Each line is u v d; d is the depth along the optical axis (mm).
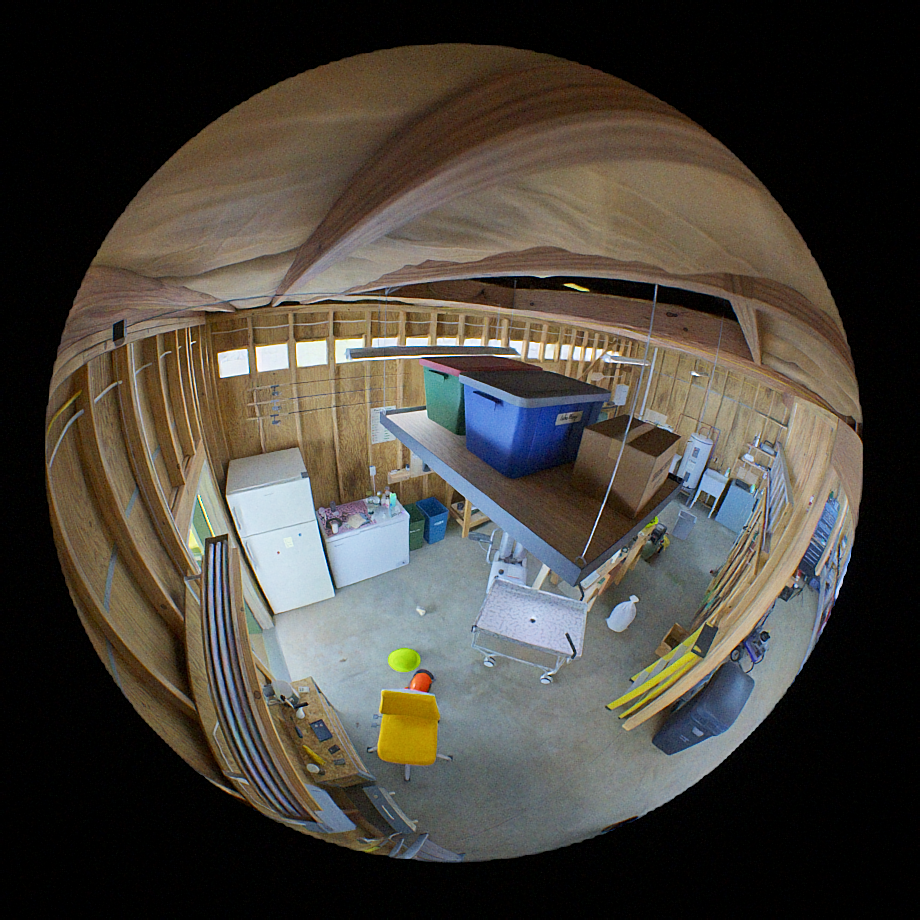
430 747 1477
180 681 538
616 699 2130
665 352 5818
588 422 1218
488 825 975
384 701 1525
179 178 61
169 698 362
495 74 56
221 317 2111
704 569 3725
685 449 5857
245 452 2818
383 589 3418
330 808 517
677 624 2669
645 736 1625
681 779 712
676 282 247
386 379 3454
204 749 319
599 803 983
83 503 337
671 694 1447
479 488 1056
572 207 195
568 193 176
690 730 1139
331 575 3407
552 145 76
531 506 976
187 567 1025
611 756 1526
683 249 185
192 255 275
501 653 2745
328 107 69
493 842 702
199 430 1736
